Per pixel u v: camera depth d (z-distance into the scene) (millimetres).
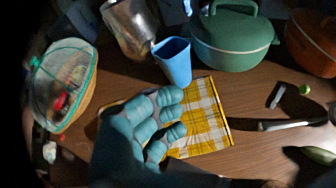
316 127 231
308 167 195
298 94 270
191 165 212
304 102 260
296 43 239
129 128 51
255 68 305
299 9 250
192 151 229
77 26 1019
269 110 258
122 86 300
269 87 281
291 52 294
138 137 70
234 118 255
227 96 276
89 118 263
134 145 61
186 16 1653
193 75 302
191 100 272
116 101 280
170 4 1887
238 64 240
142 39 239
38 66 121
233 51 208
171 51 253
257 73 299
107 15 163
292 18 252
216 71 305
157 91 77
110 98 286
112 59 349
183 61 219
